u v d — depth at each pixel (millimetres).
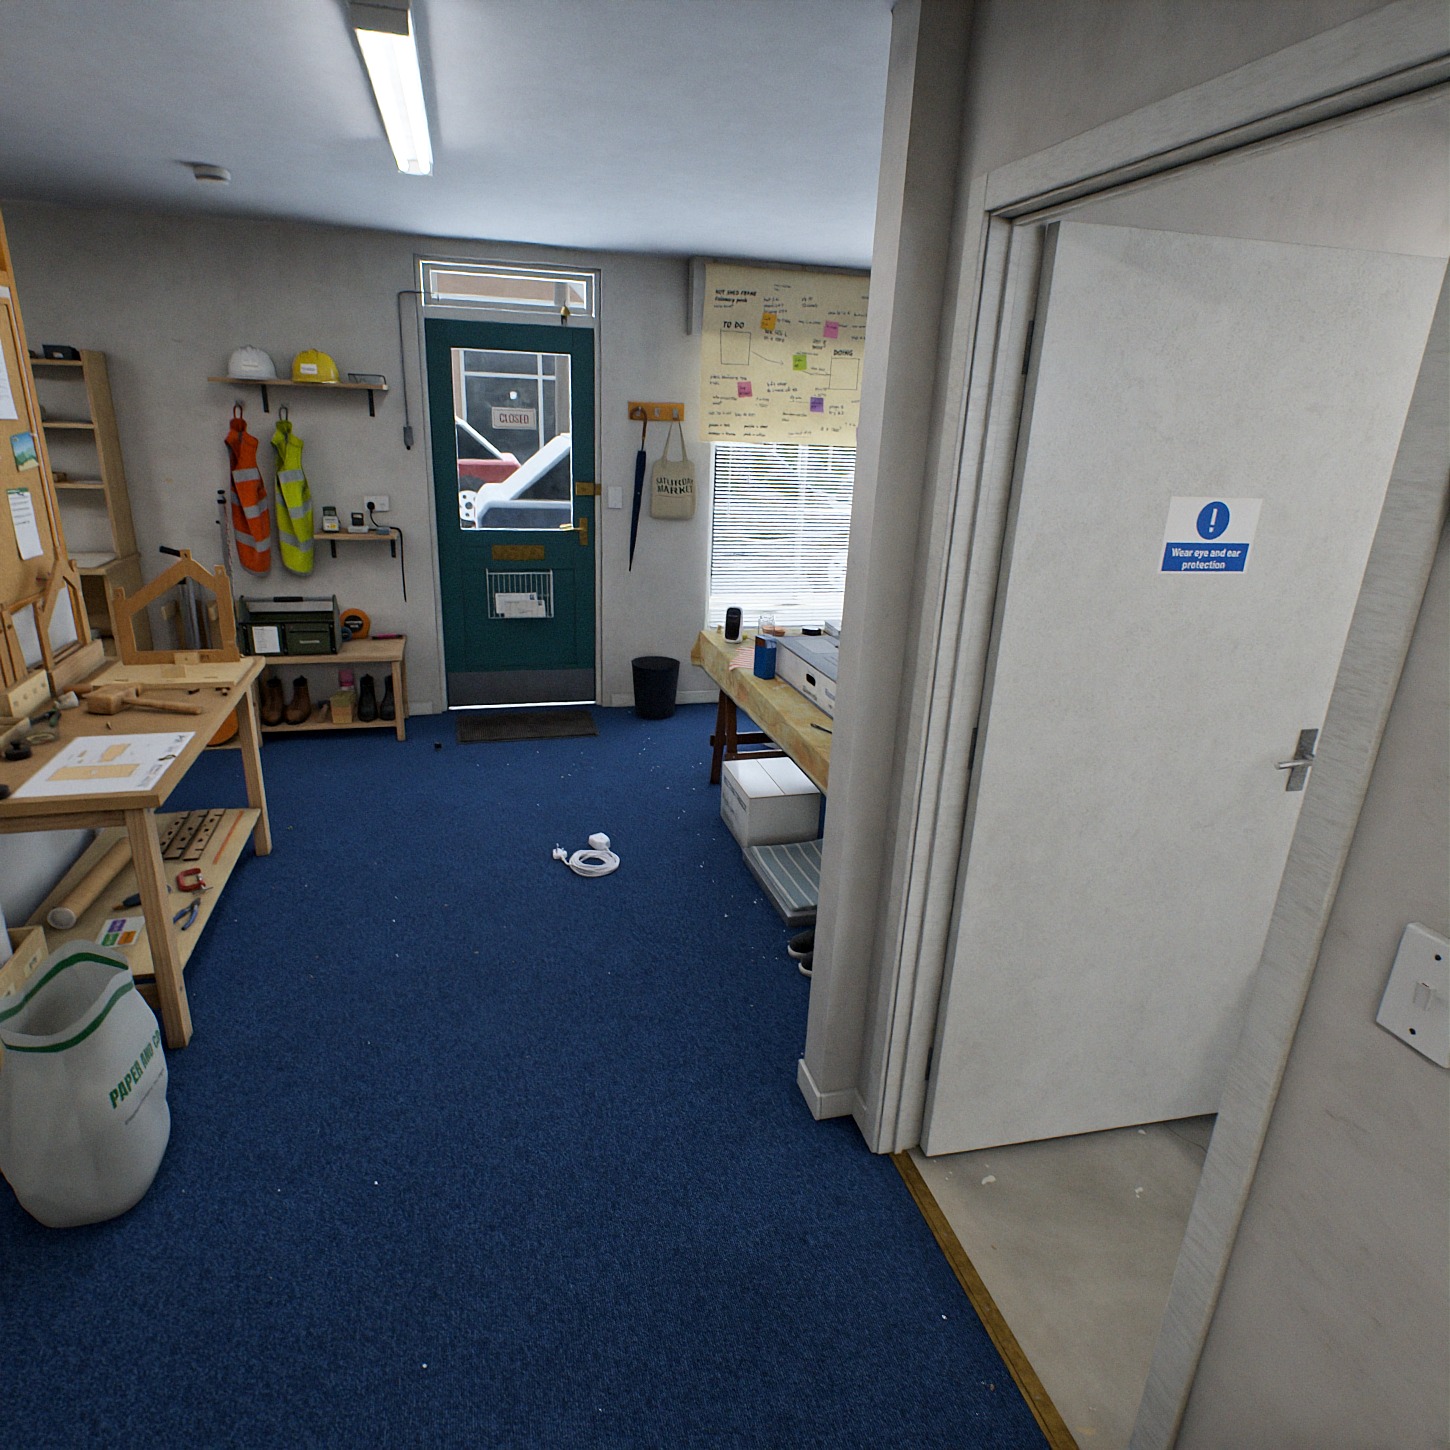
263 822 3475
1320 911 995
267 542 4511
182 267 4178
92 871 2826
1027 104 1459
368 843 3648
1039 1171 2208
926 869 1992
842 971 2214
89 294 4122
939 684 1848
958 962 2043
